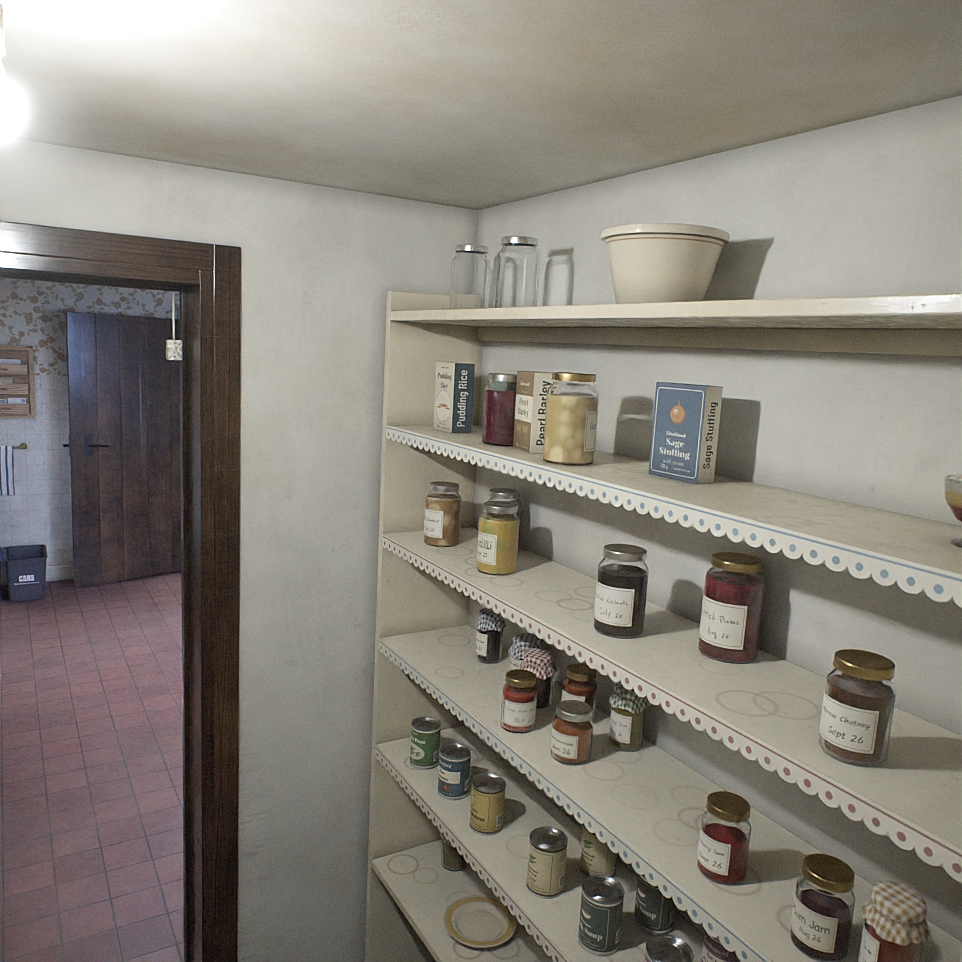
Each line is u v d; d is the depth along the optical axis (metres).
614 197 1.644
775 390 1.319
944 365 1.082
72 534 5.674
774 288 1.314
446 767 1.896
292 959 2.200
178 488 6.154
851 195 1.190
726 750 1.439
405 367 2.012
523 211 1.928
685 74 1.027
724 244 1.326
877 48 0.912
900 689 1.152
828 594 1.248
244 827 2.063
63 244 1.637
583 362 1.751
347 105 1.239
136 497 5.937
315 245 1.909
